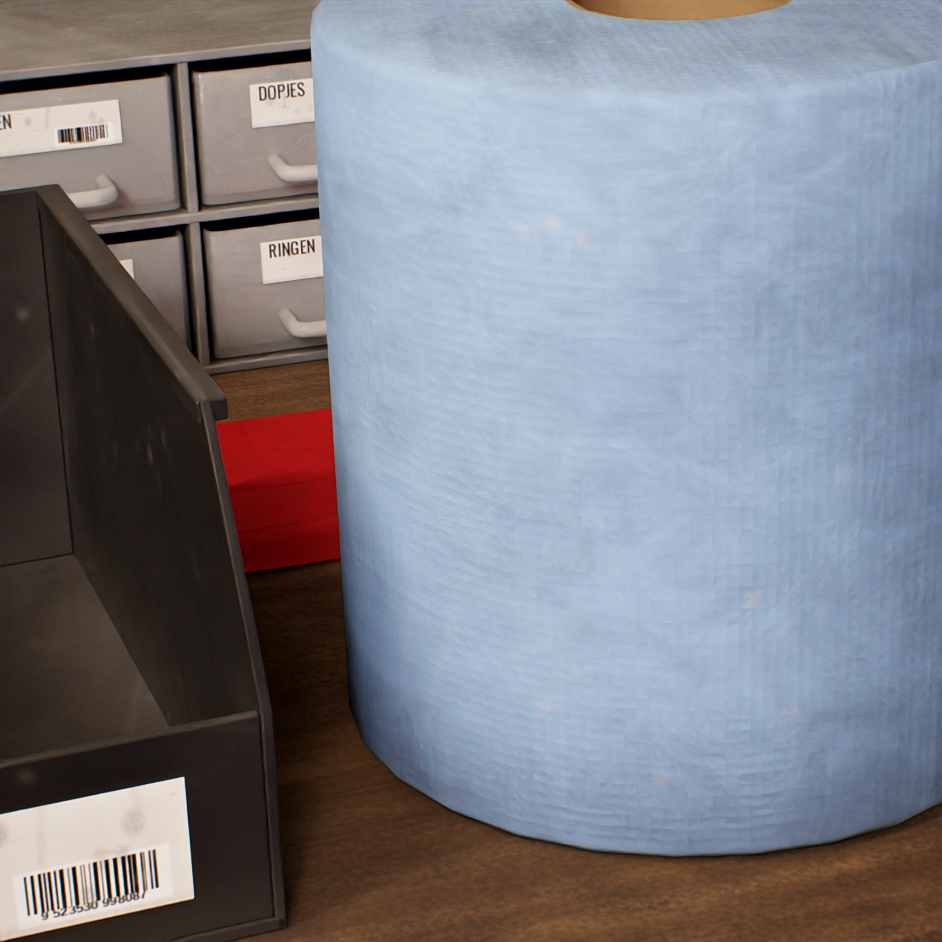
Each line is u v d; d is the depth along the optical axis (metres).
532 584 0.641
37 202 0.788
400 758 0.695
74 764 0.604
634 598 0.633
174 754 0.612
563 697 0.650
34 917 0.614
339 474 0.701
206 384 0.634
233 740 0.616
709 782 0.652
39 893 0.612
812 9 0.649
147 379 0.679
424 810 0.690
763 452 0.617
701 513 0.623
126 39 0.961
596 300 0.605
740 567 0.629
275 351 0.999
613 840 0.661
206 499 0.634
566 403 0.618
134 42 0.956
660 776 0.651
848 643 0.643
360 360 0.662
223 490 0.622
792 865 0.660
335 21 0.656
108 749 0.606
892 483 0.632
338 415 0.690
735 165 0.590
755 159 0.590
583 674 0.645
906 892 0.647
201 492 0.639
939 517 0.645
